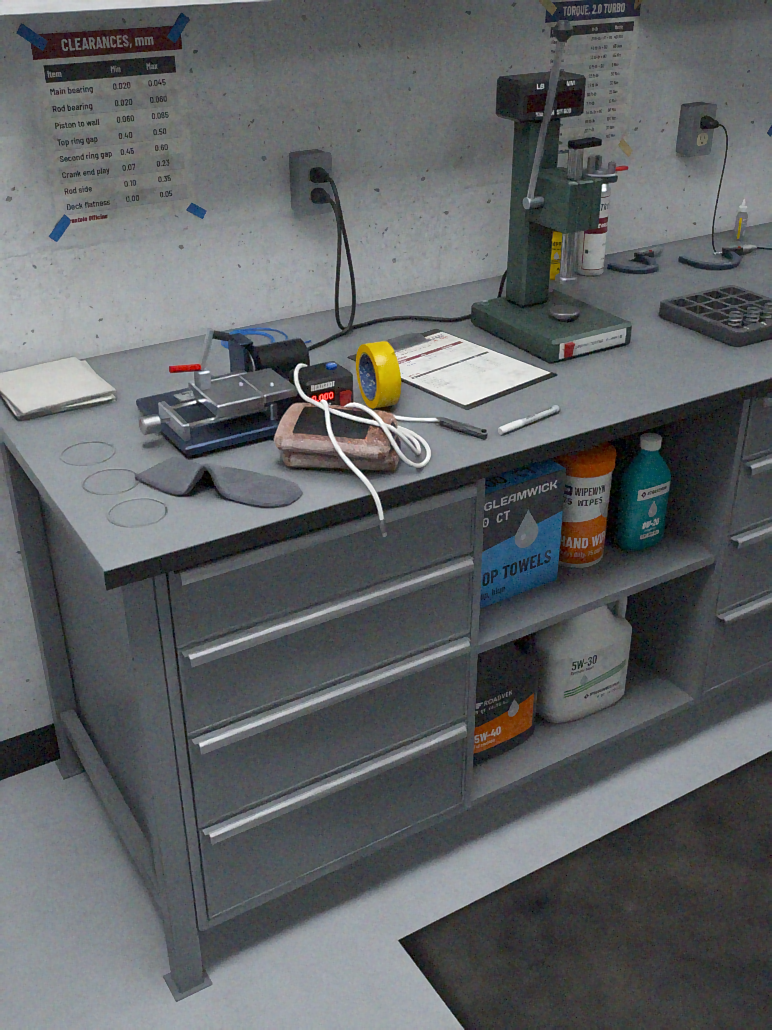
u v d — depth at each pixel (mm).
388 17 2124
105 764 2229
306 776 1858
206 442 1714
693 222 2780
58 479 1659
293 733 1799
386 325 2237
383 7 2110
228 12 1962
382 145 2232
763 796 2325
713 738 2501
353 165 2217
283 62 2053
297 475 1669
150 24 1901
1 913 2077
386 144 2236
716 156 2727
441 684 1939
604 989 1920
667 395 1929
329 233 2253
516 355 2094
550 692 2279
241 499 1592
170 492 1615
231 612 1629
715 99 2647
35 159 1895
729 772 2403
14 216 1916
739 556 2255
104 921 2061
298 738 1810
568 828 2263
